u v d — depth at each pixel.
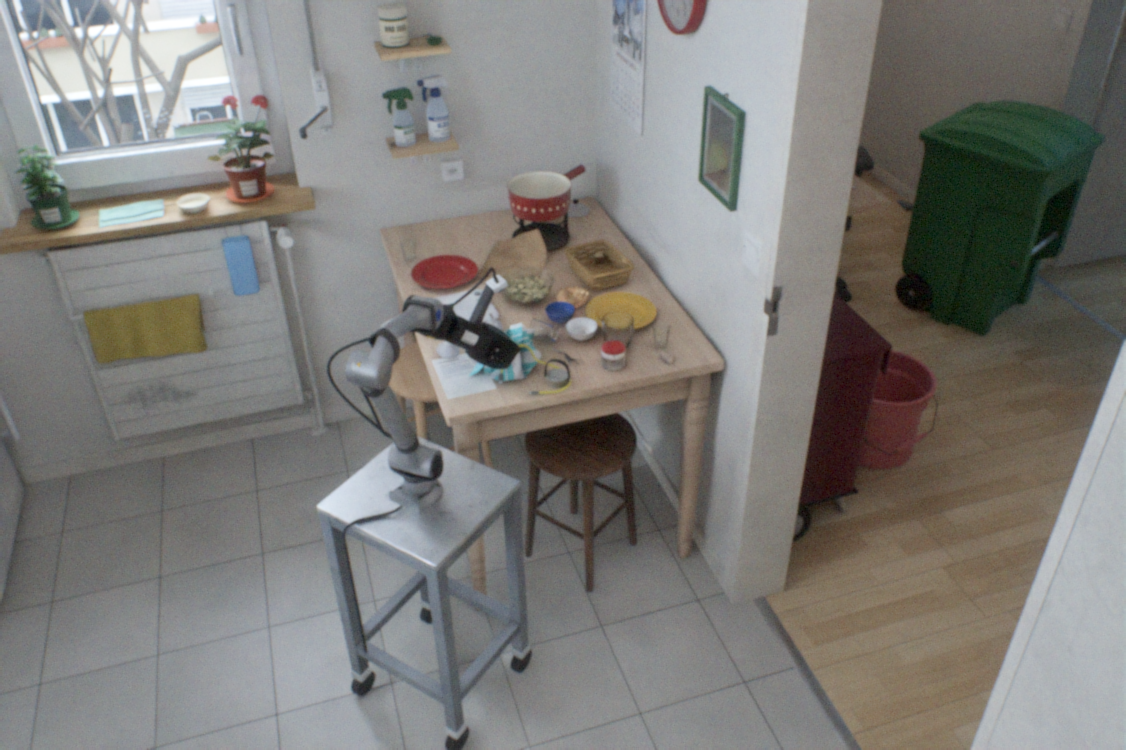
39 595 2.872
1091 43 3.806
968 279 3.912
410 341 3.366
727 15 2.211
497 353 2.249
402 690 2.590
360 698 2.571
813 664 2.649
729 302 2.488
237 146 2.886
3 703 2.567
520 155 3.218
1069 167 3.628
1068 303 4.174
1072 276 4.363
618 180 3.133
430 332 2.073
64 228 2.816
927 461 3.335
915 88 4.816
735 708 2.537
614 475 3.289
